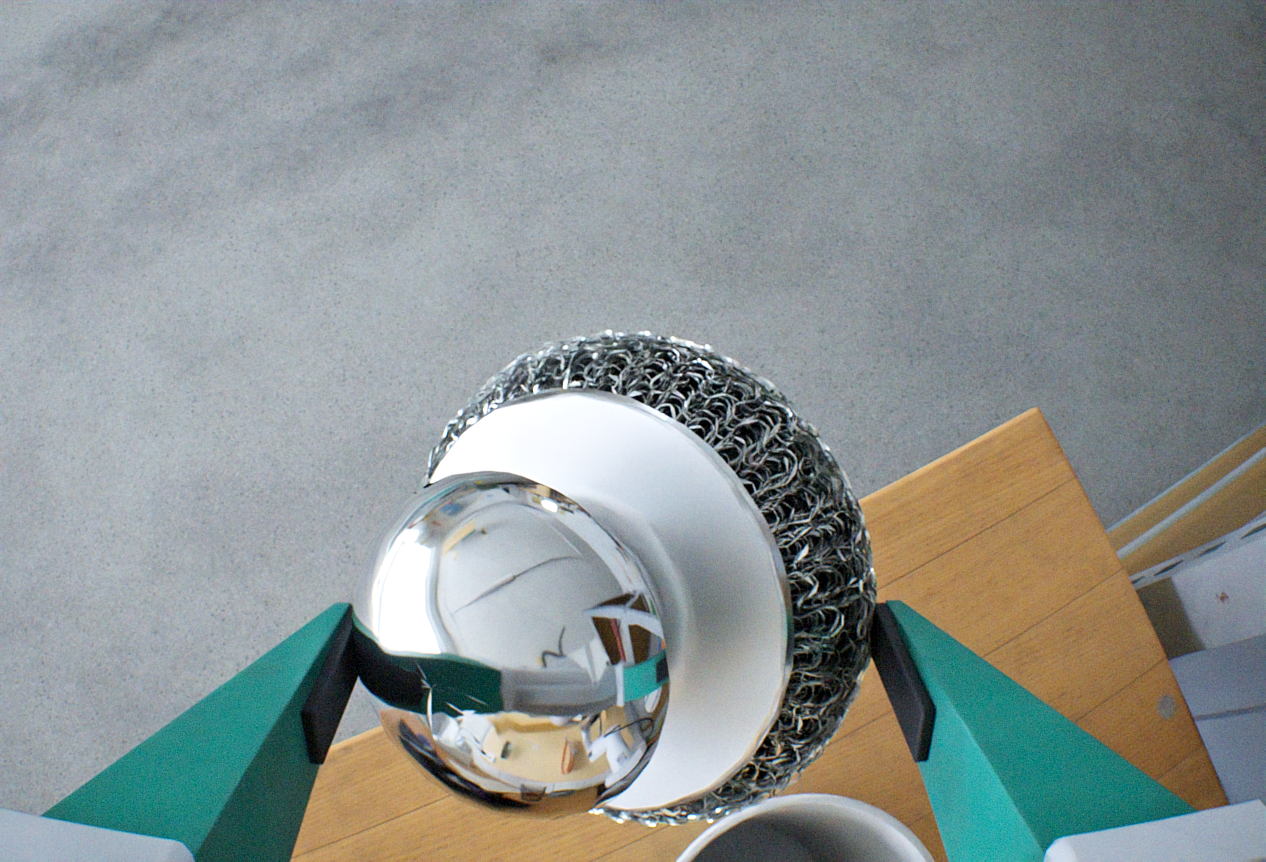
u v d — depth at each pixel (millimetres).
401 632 138
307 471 1268
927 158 1426
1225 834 84
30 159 1407
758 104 1445
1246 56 1527
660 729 137
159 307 1332
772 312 1345
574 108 1436
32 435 1272
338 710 145
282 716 125
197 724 119
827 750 367
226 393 1297
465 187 1394
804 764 163
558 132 1423
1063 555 390
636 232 1377
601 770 135
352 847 351
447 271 1354
